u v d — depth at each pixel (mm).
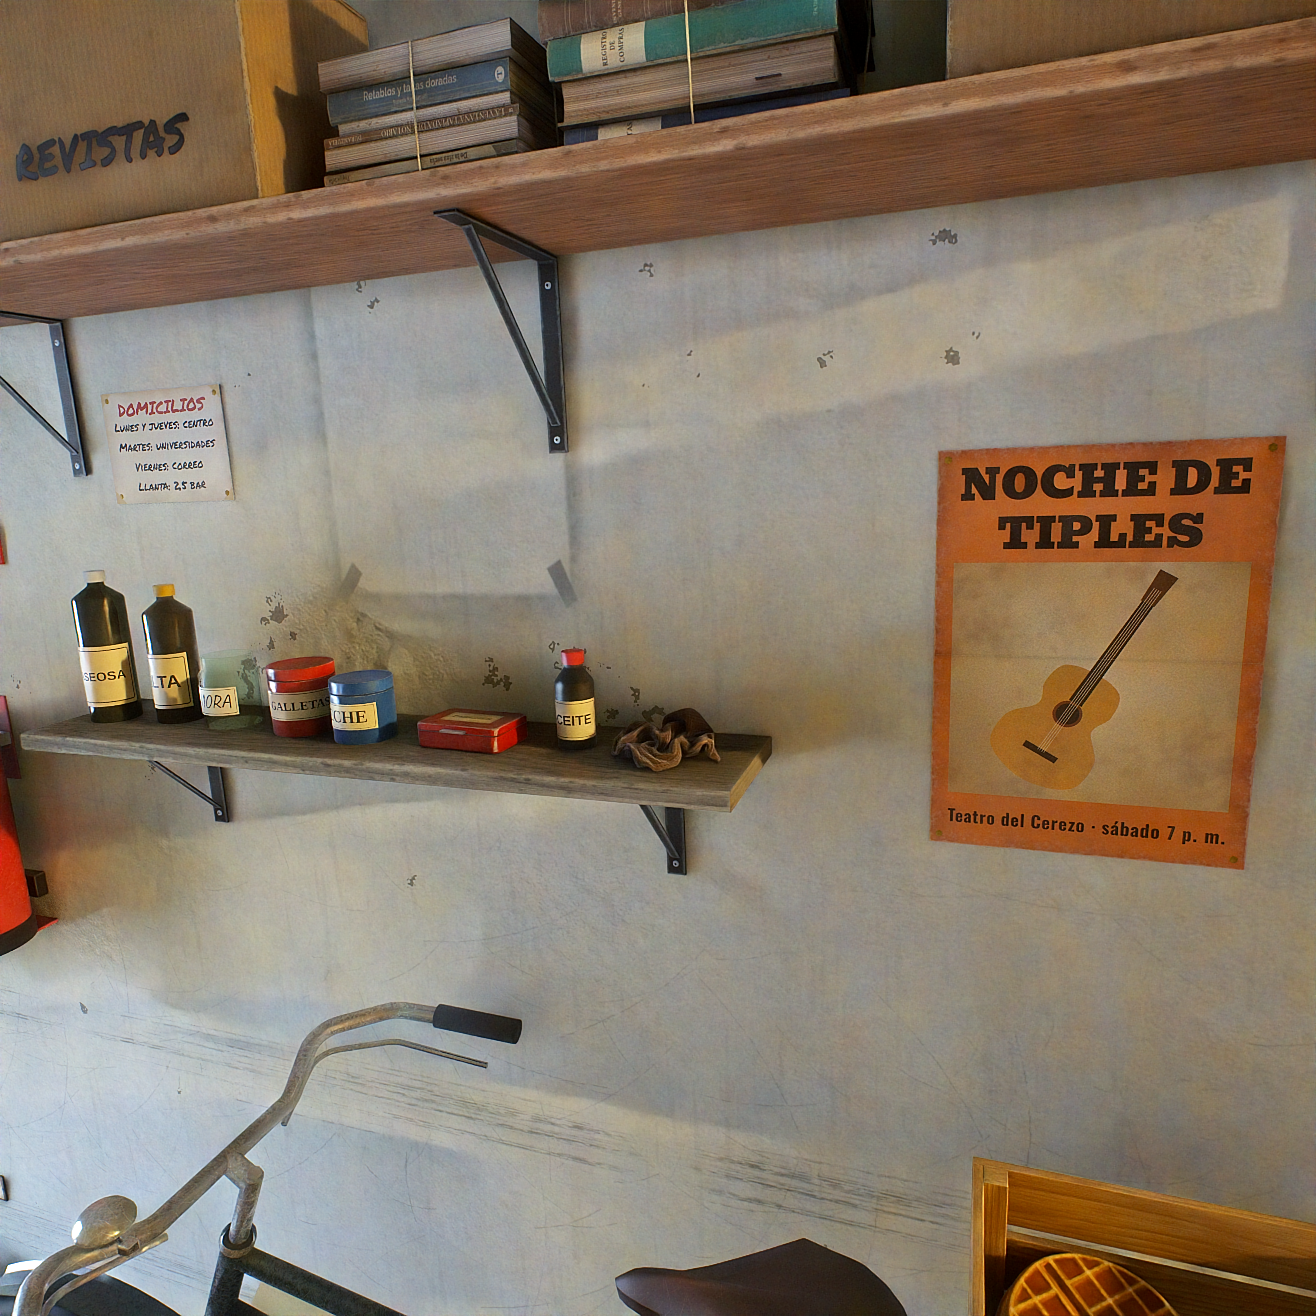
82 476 1339
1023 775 978
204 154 885
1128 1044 1002
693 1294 843
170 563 1317
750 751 1007
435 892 1279
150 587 1339
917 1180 1122
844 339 950
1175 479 874
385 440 1157
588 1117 1271
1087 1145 1041
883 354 941
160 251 943
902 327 929
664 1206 1259
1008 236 881
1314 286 810
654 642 1091
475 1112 1339
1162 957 971
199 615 1319
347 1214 1475
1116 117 673
